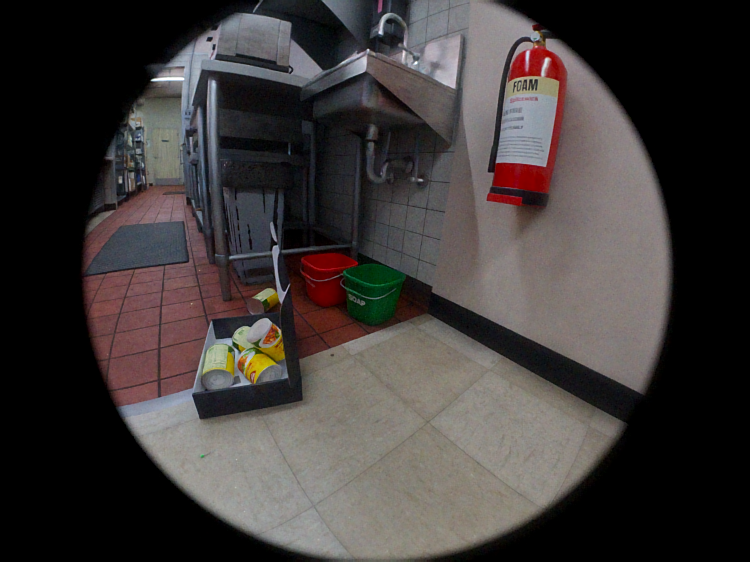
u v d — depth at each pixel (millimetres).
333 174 1552
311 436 521
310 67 1596
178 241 1783
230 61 767
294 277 1350
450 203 936
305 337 860
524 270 762
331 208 1630
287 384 577
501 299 835
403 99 707
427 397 656
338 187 1528
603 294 600
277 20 792
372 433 543
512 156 581
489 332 882
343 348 822
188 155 2559
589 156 577
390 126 898
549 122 527
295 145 1745
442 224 978
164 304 955
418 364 779
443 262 1001
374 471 461
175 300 996
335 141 1483
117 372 580
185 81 3098
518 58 526
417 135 943
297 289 1213
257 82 869
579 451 495
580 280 642
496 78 721
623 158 515
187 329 823
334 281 1035
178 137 8126
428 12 846
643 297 524
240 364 633
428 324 1010
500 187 619
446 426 572
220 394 517
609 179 551
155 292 1037
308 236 1966
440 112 809
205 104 1150
